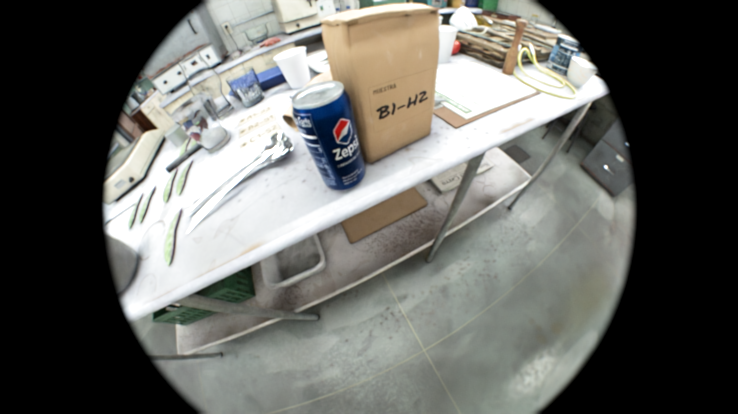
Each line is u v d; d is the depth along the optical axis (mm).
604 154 983
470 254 1041
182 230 252
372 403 705
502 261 986
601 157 1015
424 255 1079
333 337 898
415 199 946
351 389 750
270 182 277
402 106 215
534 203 1146
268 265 769
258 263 873
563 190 1162
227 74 1134
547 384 597
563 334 704
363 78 167
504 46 440
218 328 709
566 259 908
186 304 290
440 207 917
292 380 787
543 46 445
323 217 236
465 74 400
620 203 1006
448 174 985
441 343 820
